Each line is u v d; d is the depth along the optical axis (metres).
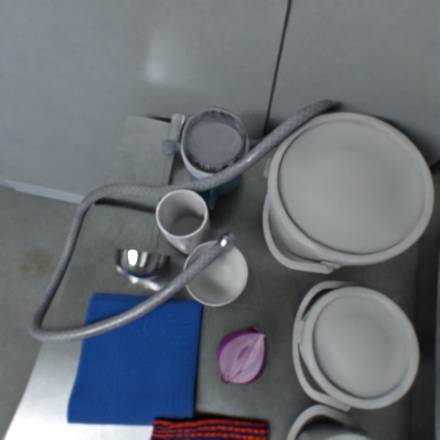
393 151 0.462
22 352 1.352
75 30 0.544
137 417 0.491
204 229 0.487
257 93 0.587
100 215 0.601
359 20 0.421
